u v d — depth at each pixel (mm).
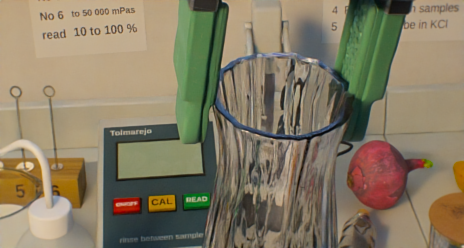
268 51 1068
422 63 1265
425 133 1267
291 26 1233
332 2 1221
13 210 964
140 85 1259
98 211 1044
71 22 1215
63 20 1213
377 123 1257
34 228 802
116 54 1238
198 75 407
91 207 1128
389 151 1078
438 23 1240
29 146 788
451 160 1204
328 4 1221
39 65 1240
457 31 1246
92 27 1219
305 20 1231
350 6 430
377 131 1262
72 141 1247
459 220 964
